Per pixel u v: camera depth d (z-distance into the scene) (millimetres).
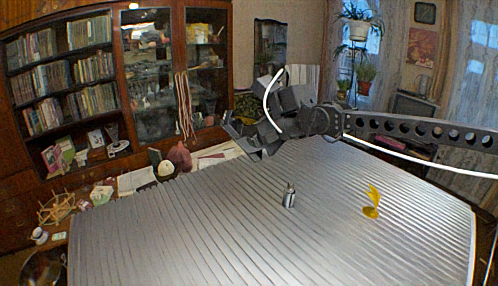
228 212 705
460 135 176
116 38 966
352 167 986
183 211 709
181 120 1535
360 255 522
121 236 548
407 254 488
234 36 1926
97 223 579
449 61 1314
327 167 987
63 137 1131
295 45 2491
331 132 352
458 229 521
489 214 1246
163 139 1490
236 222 662
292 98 406
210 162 1459
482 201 1273
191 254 531
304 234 615
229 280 474
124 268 444
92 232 544
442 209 643
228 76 1628
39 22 558
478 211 1382
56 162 1075
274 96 435
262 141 460
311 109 366
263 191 833
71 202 966
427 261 445
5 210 666
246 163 1012
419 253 479
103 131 1459
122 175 1294
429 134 216
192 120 1590
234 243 582
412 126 236
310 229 634
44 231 677
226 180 896
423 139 226
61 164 1024
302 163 1022
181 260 519
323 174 931
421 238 534
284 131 447
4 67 485
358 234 597
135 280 418
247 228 640
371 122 320
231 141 1864
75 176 1095
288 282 461
